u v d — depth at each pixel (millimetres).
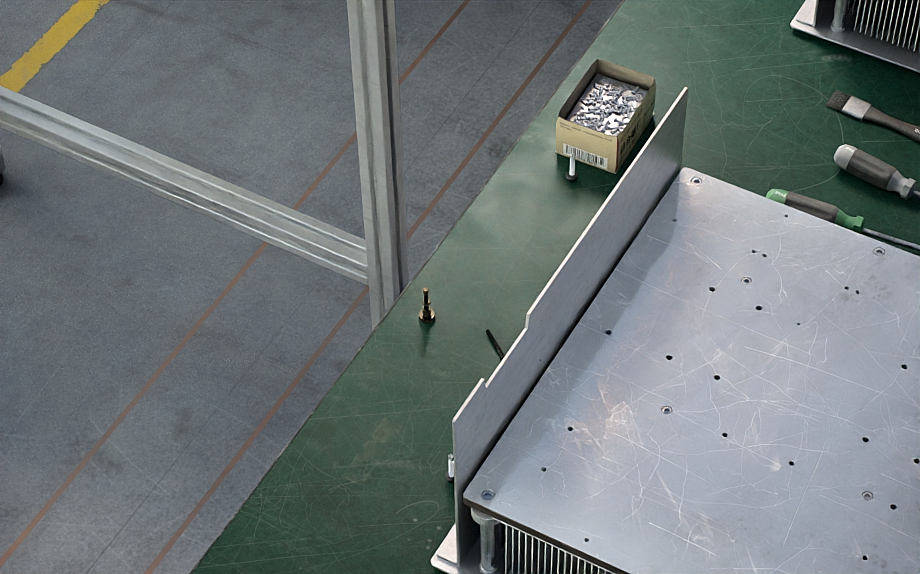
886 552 1724
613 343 1874
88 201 3256
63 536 2842
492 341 2032
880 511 1751
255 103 3397
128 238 3203
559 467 1784
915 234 2124
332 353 3049
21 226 3222
